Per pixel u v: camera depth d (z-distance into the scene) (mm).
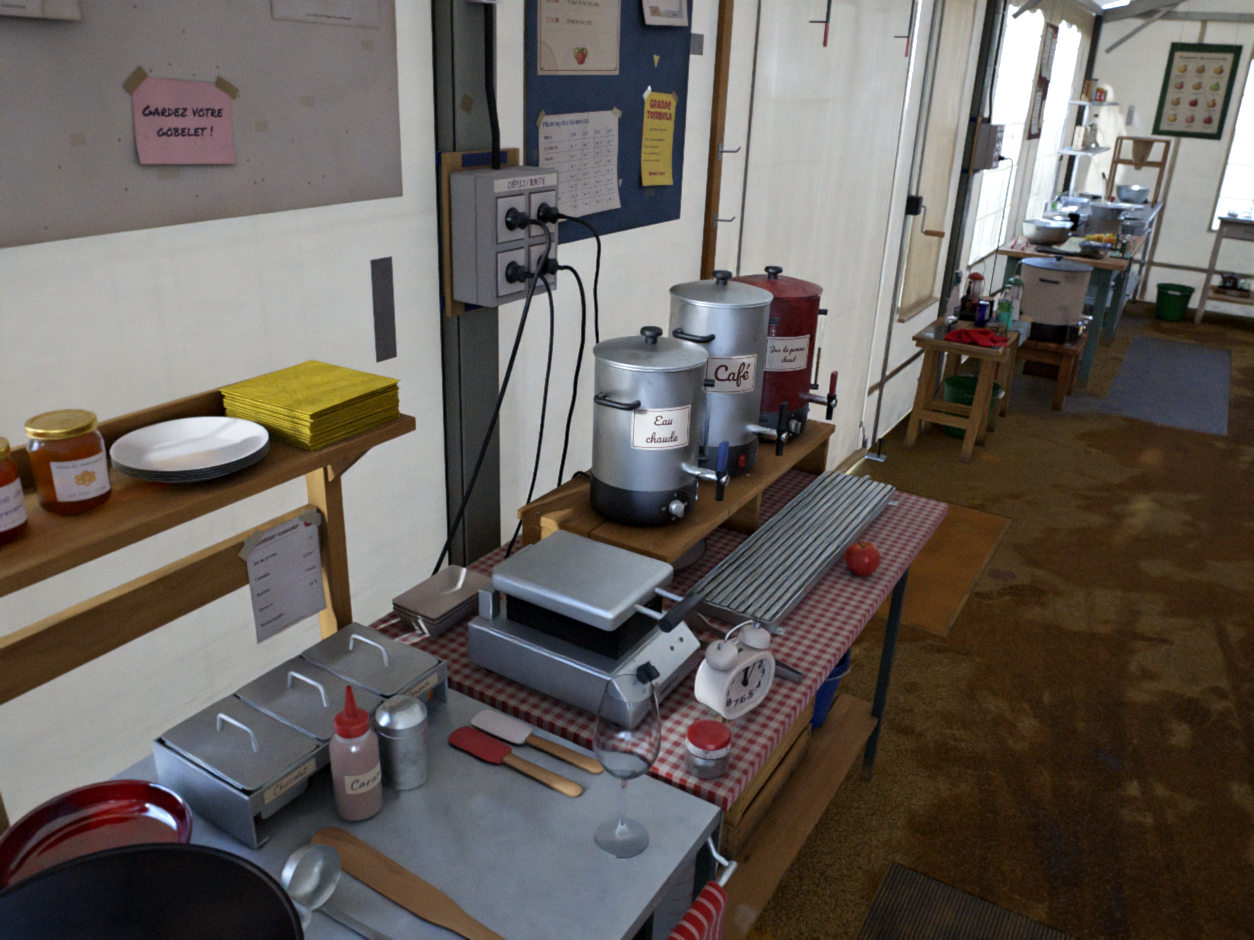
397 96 1563
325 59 1424
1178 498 4240
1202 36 7463
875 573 1886
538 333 2096
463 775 1305
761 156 2844
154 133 1222
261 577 1374
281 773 1171
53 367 1211
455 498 1933
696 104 2462
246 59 1311
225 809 1168
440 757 1337
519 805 1257
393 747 1244
